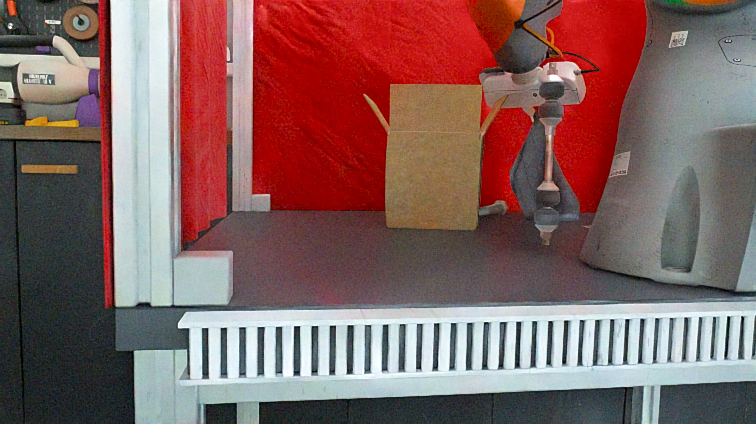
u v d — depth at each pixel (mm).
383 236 869
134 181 411
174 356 433
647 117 591
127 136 406
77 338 1558
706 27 620
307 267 595
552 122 786
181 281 422
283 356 405
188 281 422
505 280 546
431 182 973
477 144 960
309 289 491
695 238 548
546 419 1793
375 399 1702
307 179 1332
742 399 1900
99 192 1537
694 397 1870
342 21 1316
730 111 543
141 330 418
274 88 1310
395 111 971
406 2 1336
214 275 425
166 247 416
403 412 1719
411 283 524
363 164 1360
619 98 1427
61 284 1540
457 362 424
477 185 966
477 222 970
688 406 1869
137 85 413
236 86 1245
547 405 1790
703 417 1882
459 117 960
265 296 461
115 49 401
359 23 1329
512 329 428
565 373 481
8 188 1501
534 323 433
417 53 1346
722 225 522
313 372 415
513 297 475
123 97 404
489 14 1010
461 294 483
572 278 563
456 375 423
